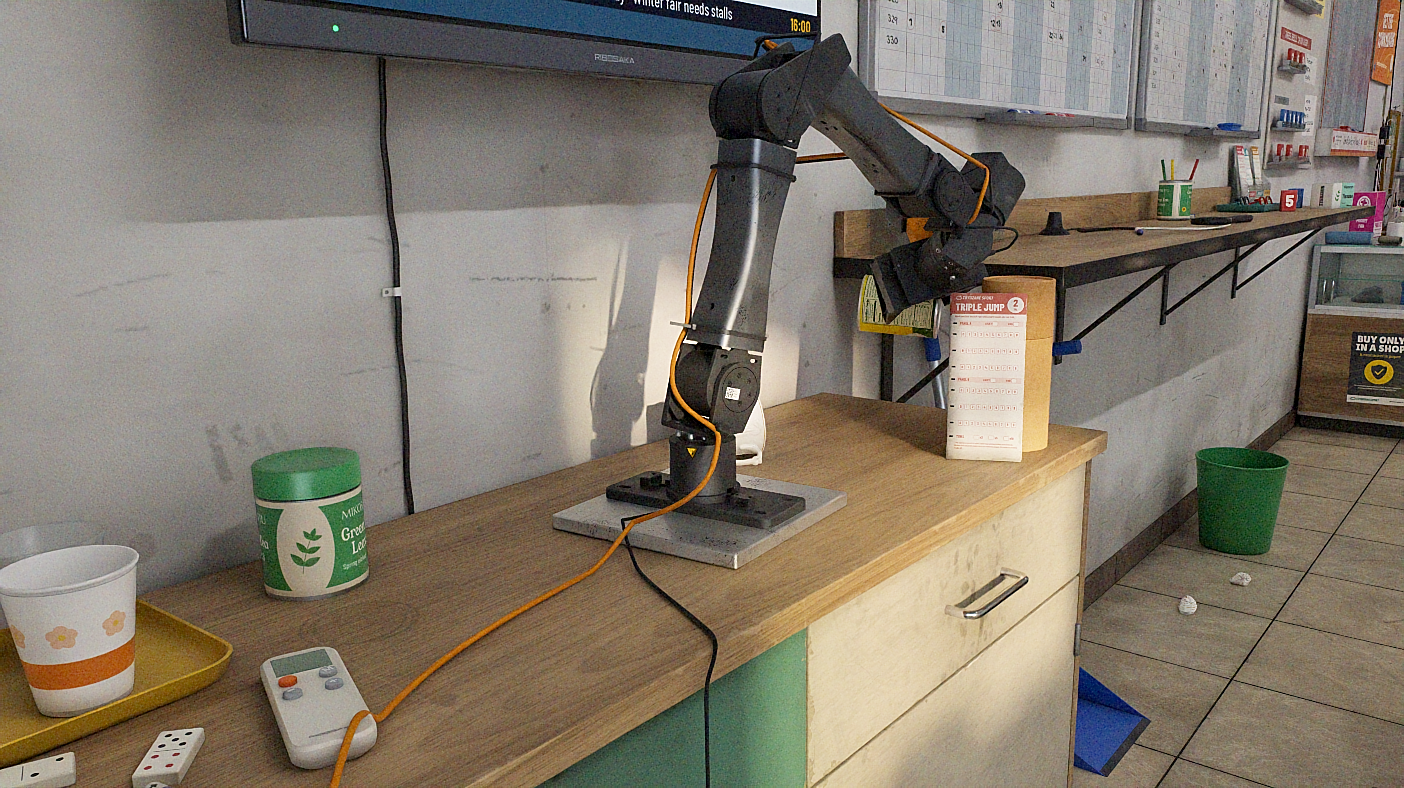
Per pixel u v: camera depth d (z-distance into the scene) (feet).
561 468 3.957
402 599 2.699
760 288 3.178
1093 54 7.413
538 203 3.715
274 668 2.200
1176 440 10.455
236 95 2.850
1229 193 10.653
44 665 2.061
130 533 2.773
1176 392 10.250
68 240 2.576
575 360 3.946
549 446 3.896
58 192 2.547
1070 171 7.486
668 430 4.412
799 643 2.757
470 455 3.615
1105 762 6.508
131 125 2.656
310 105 3.016
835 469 3.830
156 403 2.784
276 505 2.648
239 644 2.451
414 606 2.653
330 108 3.064
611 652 2.376
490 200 3.551
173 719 2.112
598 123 3.893
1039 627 4.122
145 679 2.265
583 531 3.153
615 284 4.063
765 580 2.785
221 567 2.976
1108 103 7.754
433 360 3.449
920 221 4.185
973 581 3.577
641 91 4.047
